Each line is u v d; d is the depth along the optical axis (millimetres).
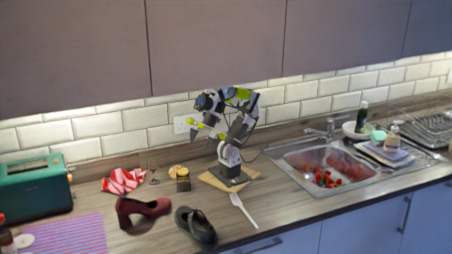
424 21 1723
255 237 1478
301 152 2069
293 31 1470
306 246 1660
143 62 1284
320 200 1661
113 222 1533
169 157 1902
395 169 1891
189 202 1649
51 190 1525
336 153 2120
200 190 1729
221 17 1333
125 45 1239
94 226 1509
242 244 1464
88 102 1261
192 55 1344
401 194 1753
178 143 1901
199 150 1957
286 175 1838
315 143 2134
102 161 1767
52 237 1453
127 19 1211
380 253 1914
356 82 2221
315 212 1588
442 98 2572
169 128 1851
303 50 1522
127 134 1778
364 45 1637
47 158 1595
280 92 2033
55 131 1639
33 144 1623
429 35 1769
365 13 1574
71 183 1748
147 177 1824
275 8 1402
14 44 1112
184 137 1904
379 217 1793
